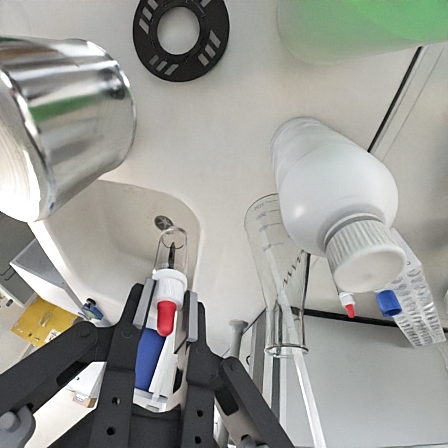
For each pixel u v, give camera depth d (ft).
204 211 0.951
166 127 0.726
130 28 0.502
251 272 1.183
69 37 0.532
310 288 1.179
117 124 0.624
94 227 2.075
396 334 1.207
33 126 0.335
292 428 0.767
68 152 0.449
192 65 0.550
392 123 0.513
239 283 1.282
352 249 0.225
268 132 0.663
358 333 1.217
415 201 0.660
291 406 0.854
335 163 0.281
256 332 1.503
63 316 7.819
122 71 0.597
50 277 2.945
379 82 0.458
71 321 7.735
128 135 0.730
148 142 0.782
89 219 1.954
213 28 0.466
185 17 0.465
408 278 0.640
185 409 0.185
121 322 0.283
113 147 0.665
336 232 0.279
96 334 0.233
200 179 0.849
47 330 7.136
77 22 0.496
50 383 0.168
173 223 1.965
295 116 0.603
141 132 0.757
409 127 0.507
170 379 1.655
